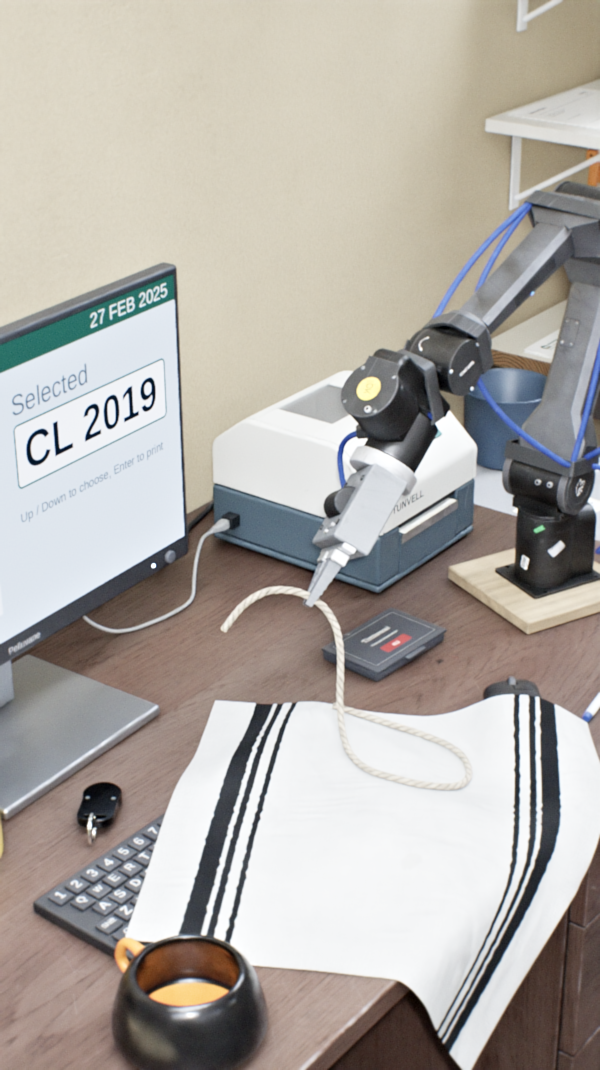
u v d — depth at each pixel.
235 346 2.128
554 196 1.770
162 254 1.972
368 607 1.910
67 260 1.851
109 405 1.637
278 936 1.409
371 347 2.373
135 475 1.698
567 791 1.588
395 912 1.433
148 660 1.812
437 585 1.955
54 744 1.649
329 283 2.253
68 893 1.440
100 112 1.831
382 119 2.250
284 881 1.460
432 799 1.541
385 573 1.927
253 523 2.008
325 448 1.897
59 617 1.658
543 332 2.643
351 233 2.262
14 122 1.736
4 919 1.435
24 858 1.509
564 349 1.846
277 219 2.127
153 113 1.897
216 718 1.707
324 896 1.452
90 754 1.637
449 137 2.390
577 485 1.850
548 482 1.845
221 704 1.730
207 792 1.565
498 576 1.938
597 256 1.754
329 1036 1.307
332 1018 1.325
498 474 2.419
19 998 1.348
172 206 1.964
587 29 2.619
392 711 1.718
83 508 1.645
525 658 1.808
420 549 1.976
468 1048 1.467
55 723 1.682
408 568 1.968
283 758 1.613
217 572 1.989
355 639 1.819
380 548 1.905
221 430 2.151
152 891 1.438
